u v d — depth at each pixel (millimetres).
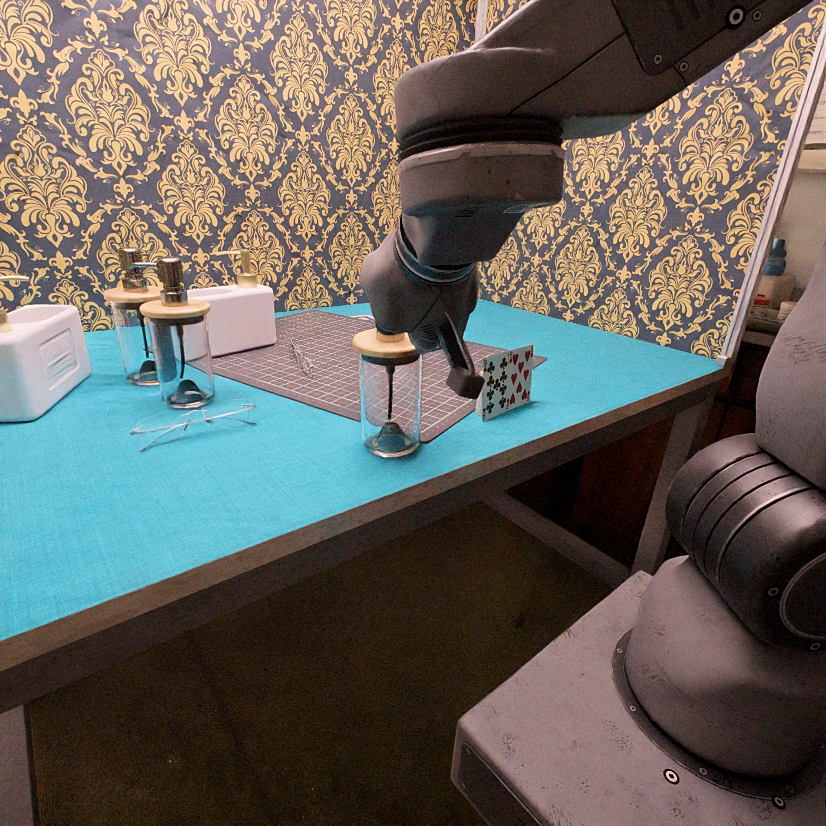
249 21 967
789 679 341
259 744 1048
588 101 224
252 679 1185
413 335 424
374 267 365
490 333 1120
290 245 1172
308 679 1192
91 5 824
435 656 1268
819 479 312
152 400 696
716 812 352
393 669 1227
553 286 1277
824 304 308
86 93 859
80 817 914
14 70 796
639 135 1034
